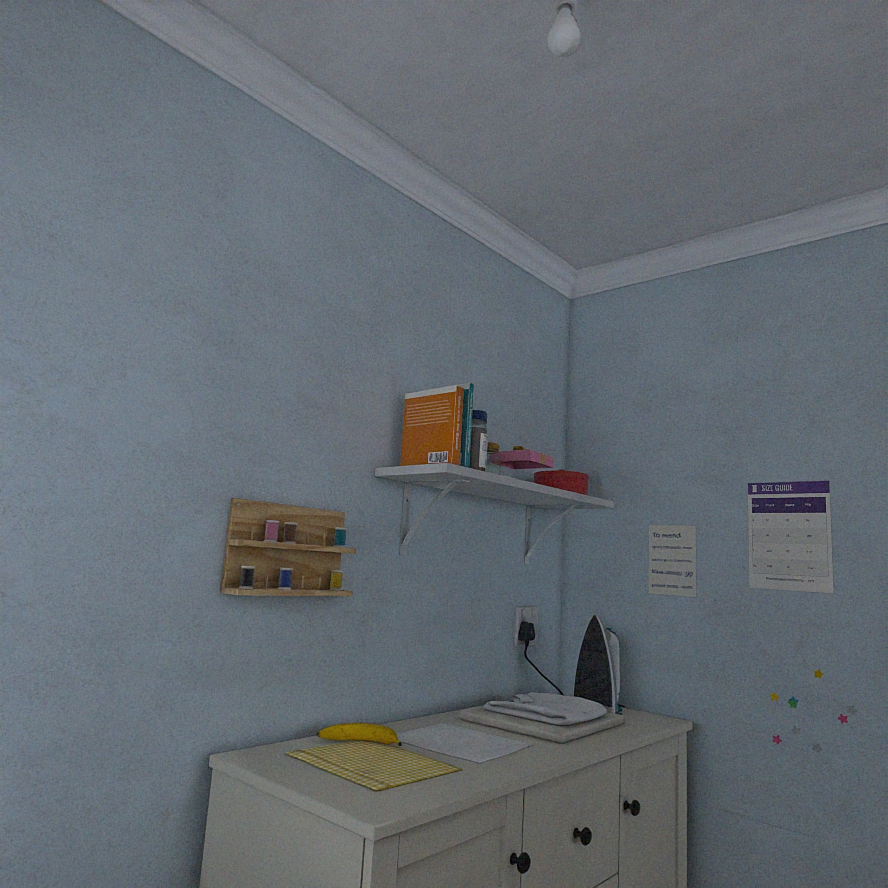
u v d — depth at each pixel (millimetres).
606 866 1497
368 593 1644
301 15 1349
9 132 1122
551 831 1347
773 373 1962
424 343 1860
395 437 1751
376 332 1725
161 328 1296
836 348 1864
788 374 1935
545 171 1824
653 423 2180
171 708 1259
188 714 1283
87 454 1179
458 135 1694
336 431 1604
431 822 1096
